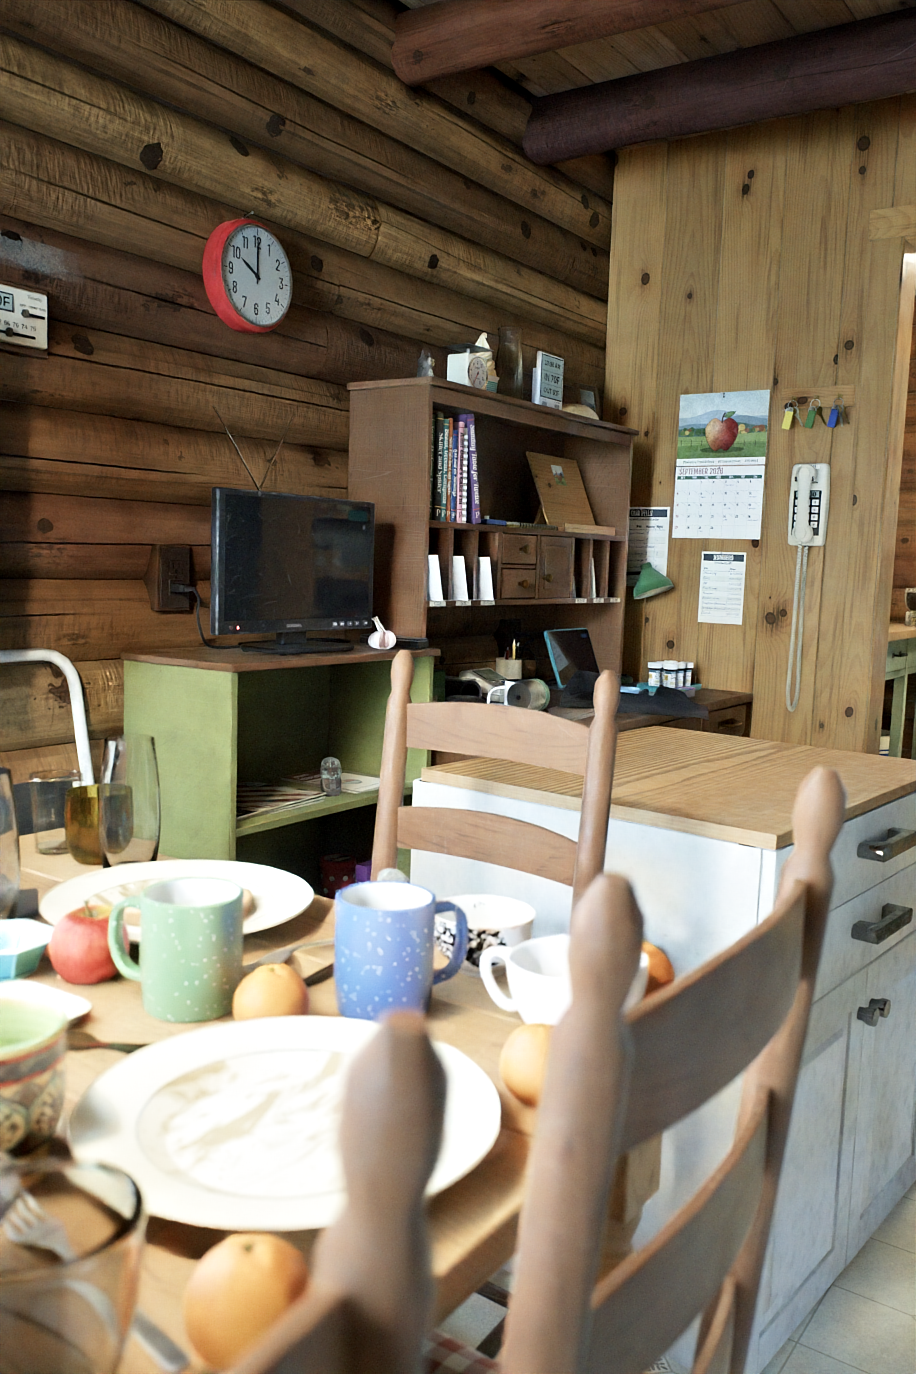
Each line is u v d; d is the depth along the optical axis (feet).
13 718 6.367
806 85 8.762
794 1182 5.224
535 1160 1.490
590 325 11.390
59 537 6.505
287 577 7.137
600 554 10.551
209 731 6.523
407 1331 0.973
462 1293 2.359
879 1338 5.399
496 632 10.536
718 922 4.887
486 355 9.177
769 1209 2.419
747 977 1.798
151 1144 2.216
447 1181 2.055
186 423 7.293
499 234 9.963
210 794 6.557
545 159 10.282
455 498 8.472
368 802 7.543
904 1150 6.563
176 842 6.762
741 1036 1.800
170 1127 2.316
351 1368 0.968
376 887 3.107
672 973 3.083
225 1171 2.159
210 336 7.315
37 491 6.456
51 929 3.229
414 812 4.866
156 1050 2.557
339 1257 0.971
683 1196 5.091
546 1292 1.483
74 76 6.359
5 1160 1.832
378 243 8.635
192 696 6.584
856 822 5.418
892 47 8.324
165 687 6.716
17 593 6.350
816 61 8.643
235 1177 2.139
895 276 9.929
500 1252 2.075
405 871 8.220
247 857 7.953
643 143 11.171
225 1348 1.614
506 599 9.131
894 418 10.167
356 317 8.551
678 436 11.250
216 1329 1.614
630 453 10.675
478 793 5.716
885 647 10.658
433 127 9.020
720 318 10.927
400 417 8.166
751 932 1.841
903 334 10.155
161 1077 2.459
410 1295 0.966
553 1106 1.456
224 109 7.291
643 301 11.376
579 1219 1.463
